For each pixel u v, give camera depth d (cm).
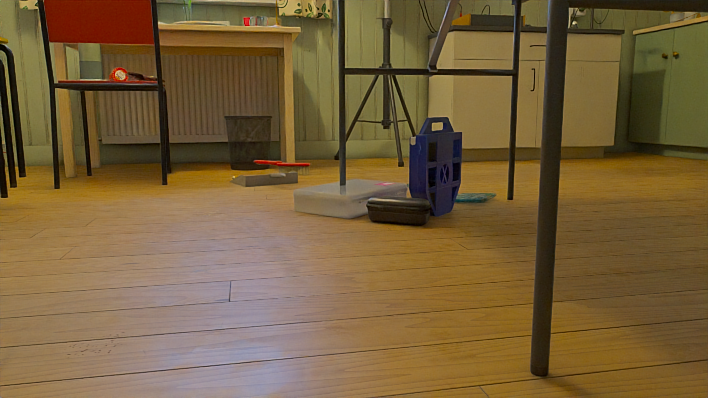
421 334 78.8
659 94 363.2
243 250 126.3
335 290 98.1
